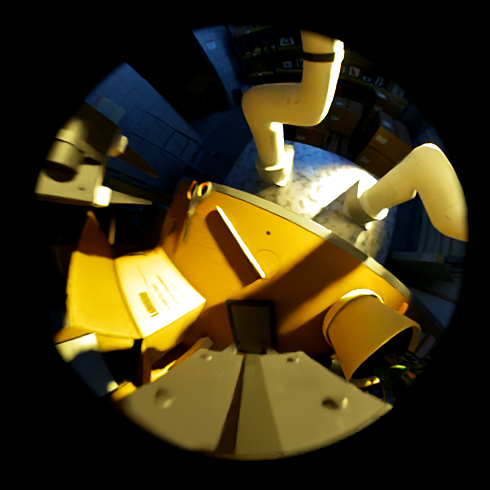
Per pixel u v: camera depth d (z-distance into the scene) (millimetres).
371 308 79
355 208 213
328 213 280
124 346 98
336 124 586
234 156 1286
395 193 86
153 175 112
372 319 64
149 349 92
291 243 184
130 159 64
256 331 183
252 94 83
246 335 190
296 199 315
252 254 207
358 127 472
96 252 78
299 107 77
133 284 138
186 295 215
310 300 166
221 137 1419
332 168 270
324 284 160
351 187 232
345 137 650
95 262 68
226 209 231
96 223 101
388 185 95
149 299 140
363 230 235
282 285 186
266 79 730
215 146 1439
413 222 419
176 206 296
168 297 177
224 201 234
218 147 1411
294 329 170
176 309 165
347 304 122
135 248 220
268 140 180
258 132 163
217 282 231
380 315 59
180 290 217
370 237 224
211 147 1470
